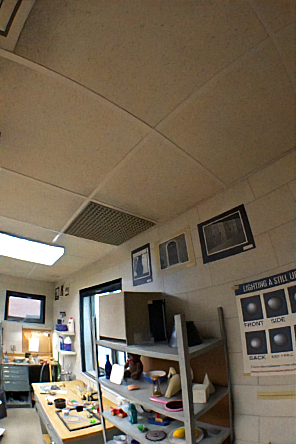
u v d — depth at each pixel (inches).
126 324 39.21
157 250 58.33
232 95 22.97
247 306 32.83
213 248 43.45
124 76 20.09
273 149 32.90
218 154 34.45
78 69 18.13
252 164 37.17
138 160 34.77
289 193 32.17
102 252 80.43
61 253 69.61
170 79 20.95
